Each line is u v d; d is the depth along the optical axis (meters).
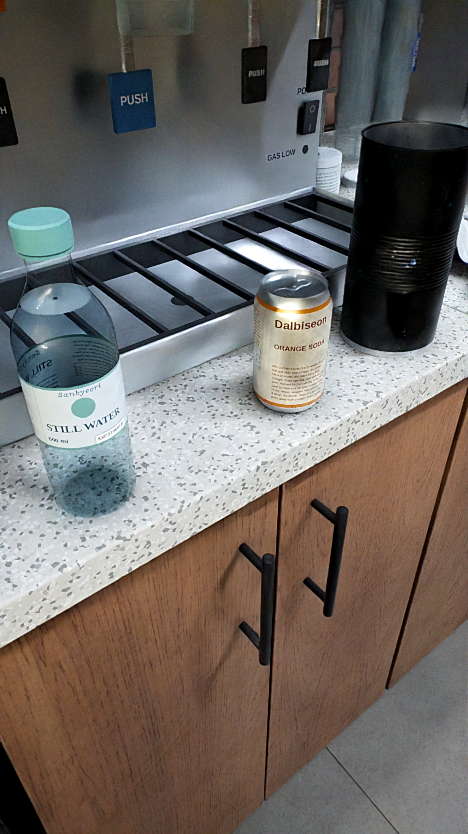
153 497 0.464
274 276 0.515
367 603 0.863
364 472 0.660
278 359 0.506
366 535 0.745
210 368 0.605
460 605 1.187
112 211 0.731
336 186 0.991
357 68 1.349
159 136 0.722
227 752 0.805
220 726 0.750
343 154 1.205
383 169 0.518
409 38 1.267
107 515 0.450
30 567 0.414
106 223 0.734
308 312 0.480
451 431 0.751
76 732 0.554
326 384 0.581
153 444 0.514
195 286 0.735
